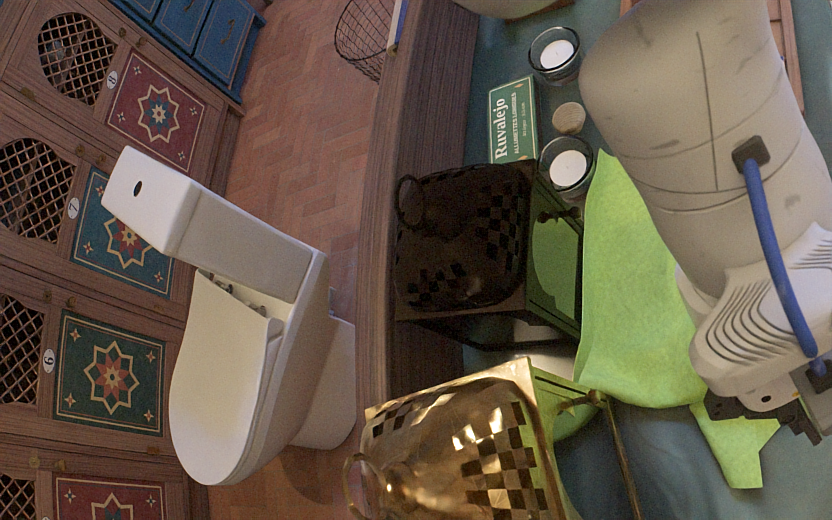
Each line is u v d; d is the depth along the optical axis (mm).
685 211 223
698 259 241
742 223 226
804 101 609
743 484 502
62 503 701
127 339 1034
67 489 728
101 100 929
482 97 626
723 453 507
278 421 991
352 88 1603
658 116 187
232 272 802
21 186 705
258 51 1700
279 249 913
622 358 536
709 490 513
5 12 539
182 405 909
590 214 567
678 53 179
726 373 219
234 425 899
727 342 220
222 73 1495
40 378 705
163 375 1161
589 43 638
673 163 202
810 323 219
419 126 507
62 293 805
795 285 228
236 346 932
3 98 583
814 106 607
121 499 902
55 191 962
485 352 549
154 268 1169
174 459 1137
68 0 744
